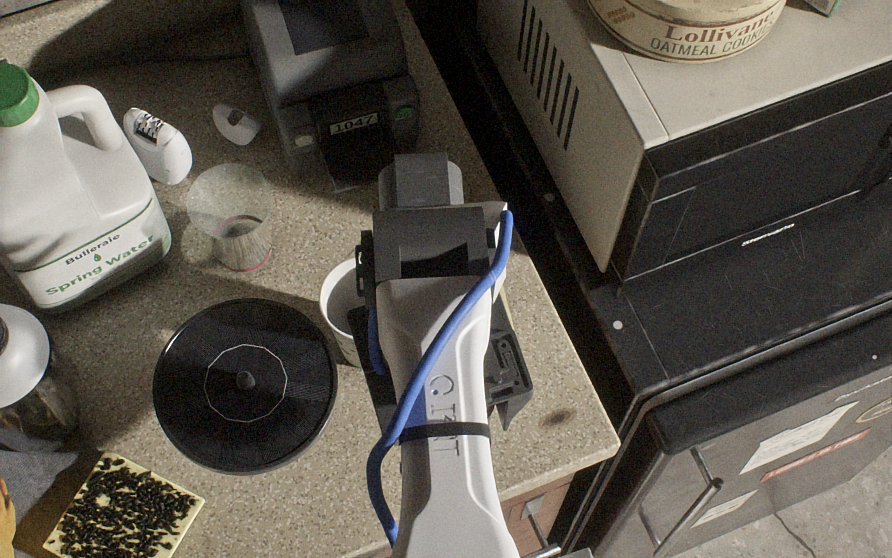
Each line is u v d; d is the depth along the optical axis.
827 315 1.280
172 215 1.240
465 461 0.654
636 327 1.269
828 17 1.100
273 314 1.125
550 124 1.259
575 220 1.294
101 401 1.160
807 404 1.281
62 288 1.147
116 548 1.093
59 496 1.122
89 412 1.156
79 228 1.082
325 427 1.089
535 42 1.212
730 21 1.023
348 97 1.188
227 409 1.088
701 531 1.836
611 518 1.516
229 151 1.271
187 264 1.219
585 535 1.688
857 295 1.290
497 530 0.633
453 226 0.741
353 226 1.240
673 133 1.049
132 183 1.118
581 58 1.106
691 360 1.256
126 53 1.315
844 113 1.069
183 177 1.227
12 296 1.200
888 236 1.319
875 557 2.026
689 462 1.301
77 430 1.147
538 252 1.399
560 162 1.272
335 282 1.117
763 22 1.051
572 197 1.276
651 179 1.050
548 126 1.268
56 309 1.177
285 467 1.140
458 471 0.651
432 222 0.743
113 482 1.117
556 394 1.175
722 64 1.078
